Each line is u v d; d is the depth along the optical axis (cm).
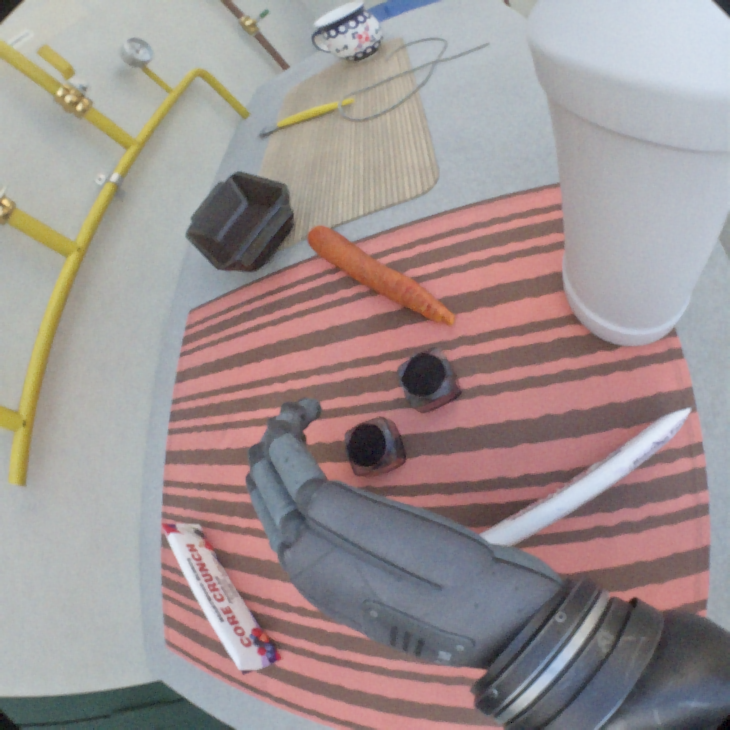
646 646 5.5
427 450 22.5
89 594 26.3
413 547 9.8
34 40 19.4
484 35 36.1
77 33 25.9
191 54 50.4
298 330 31.4
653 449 12.8
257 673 22.0
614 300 14.7
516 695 6.6
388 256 29.3
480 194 27.1
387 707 17.0
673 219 8.4
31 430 23.7
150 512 34.6
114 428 35.7
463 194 27.9
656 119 5.5
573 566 15.9
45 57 18.9
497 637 8.2
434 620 9.0
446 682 16.3
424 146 31.8
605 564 15.0
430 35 42.5
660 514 14.3
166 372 40.9
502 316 22.9
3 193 19.5
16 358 25.3
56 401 29.3
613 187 9.0
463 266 25.6
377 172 33.6
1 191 19.2
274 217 31.4
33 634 18.1
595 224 11.5
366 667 18.8
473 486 20.4
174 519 32.0
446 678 16.4
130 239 40.6
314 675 20.1
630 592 13.6
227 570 26.8
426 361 22.4
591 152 8.6
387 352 26.3
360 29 40.1
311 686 19.8
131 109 39.2
